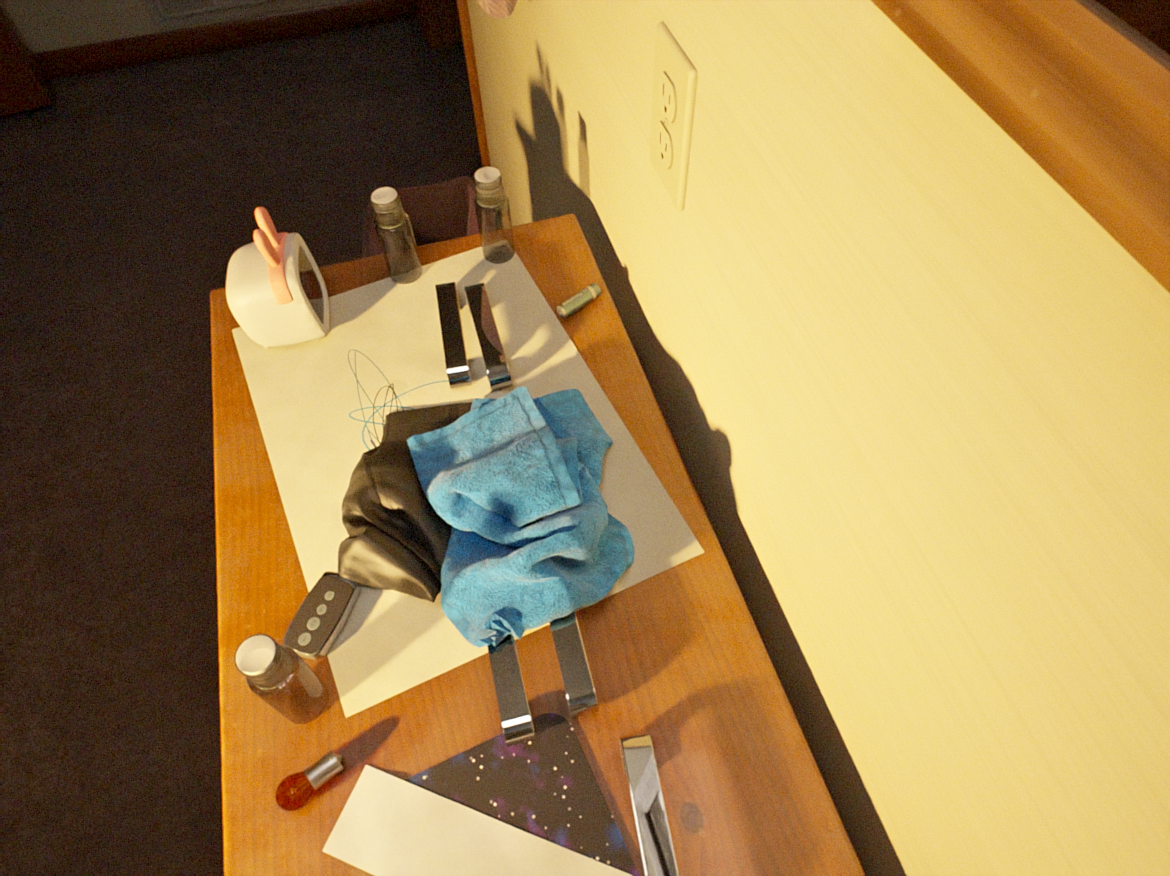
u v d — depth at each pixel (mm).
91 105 2471
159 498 1632
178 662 1430
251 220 2133
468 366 717
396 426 701
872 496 423
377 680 574
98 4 2444
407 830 515
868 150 348
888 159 335
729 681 568
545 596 556
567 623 569
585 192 917
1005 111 239
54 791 1308
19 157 2324
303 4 2609
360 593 614
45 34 2467
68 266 2046
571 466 618
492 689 569
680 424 765
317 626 586
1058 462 282
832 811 518
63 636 1464
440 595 611
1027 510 304
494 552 613
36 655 1444
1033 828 354
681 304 667
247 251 719
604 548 619
